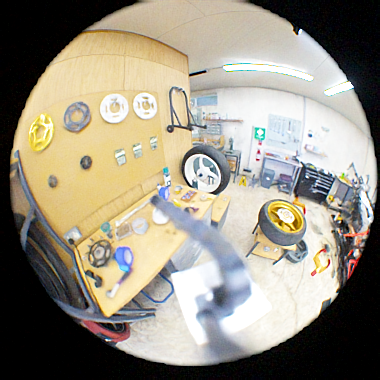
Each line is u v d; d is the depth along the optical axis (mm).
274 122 1963
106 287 267
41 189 194
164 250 542
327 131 1096
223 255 219
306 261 718
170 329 364
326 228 957
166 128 1045
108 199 676
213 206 1364
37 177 161
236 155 2447
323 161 1460
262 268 933
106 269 365
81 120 361
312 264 612
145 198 981
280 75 885
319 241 849
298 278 576
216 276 423
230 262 206
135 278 369
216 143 2837
